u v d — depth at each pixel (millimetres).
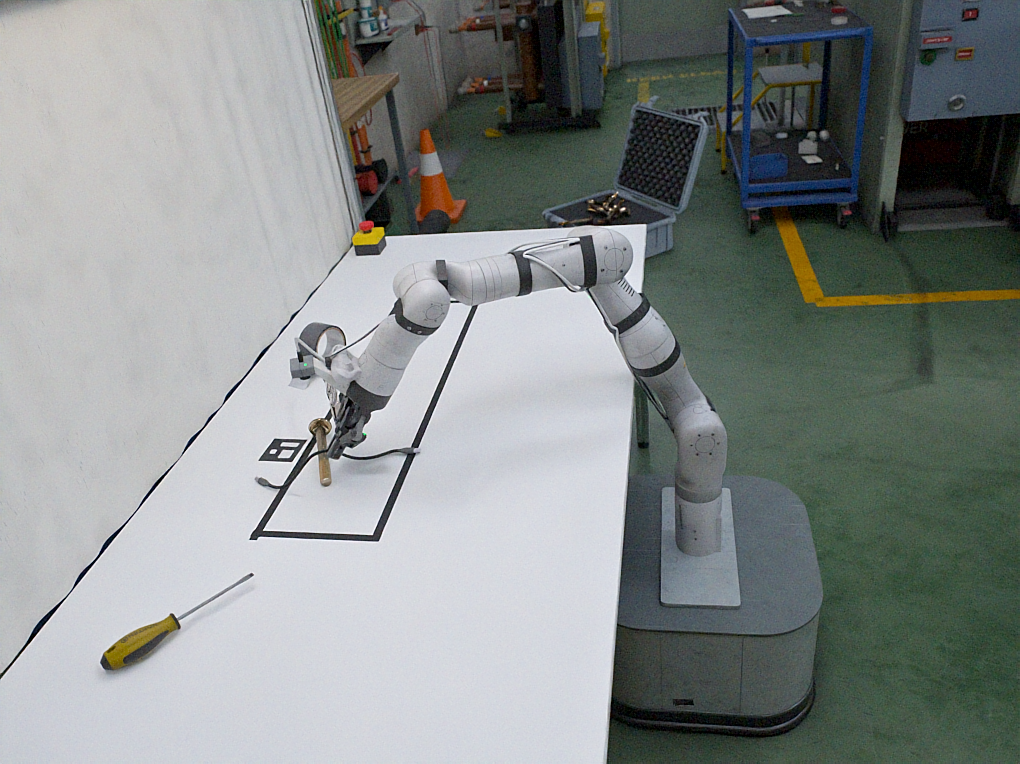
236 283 1718
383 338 1263
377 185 3330
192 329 1545
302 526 1293
